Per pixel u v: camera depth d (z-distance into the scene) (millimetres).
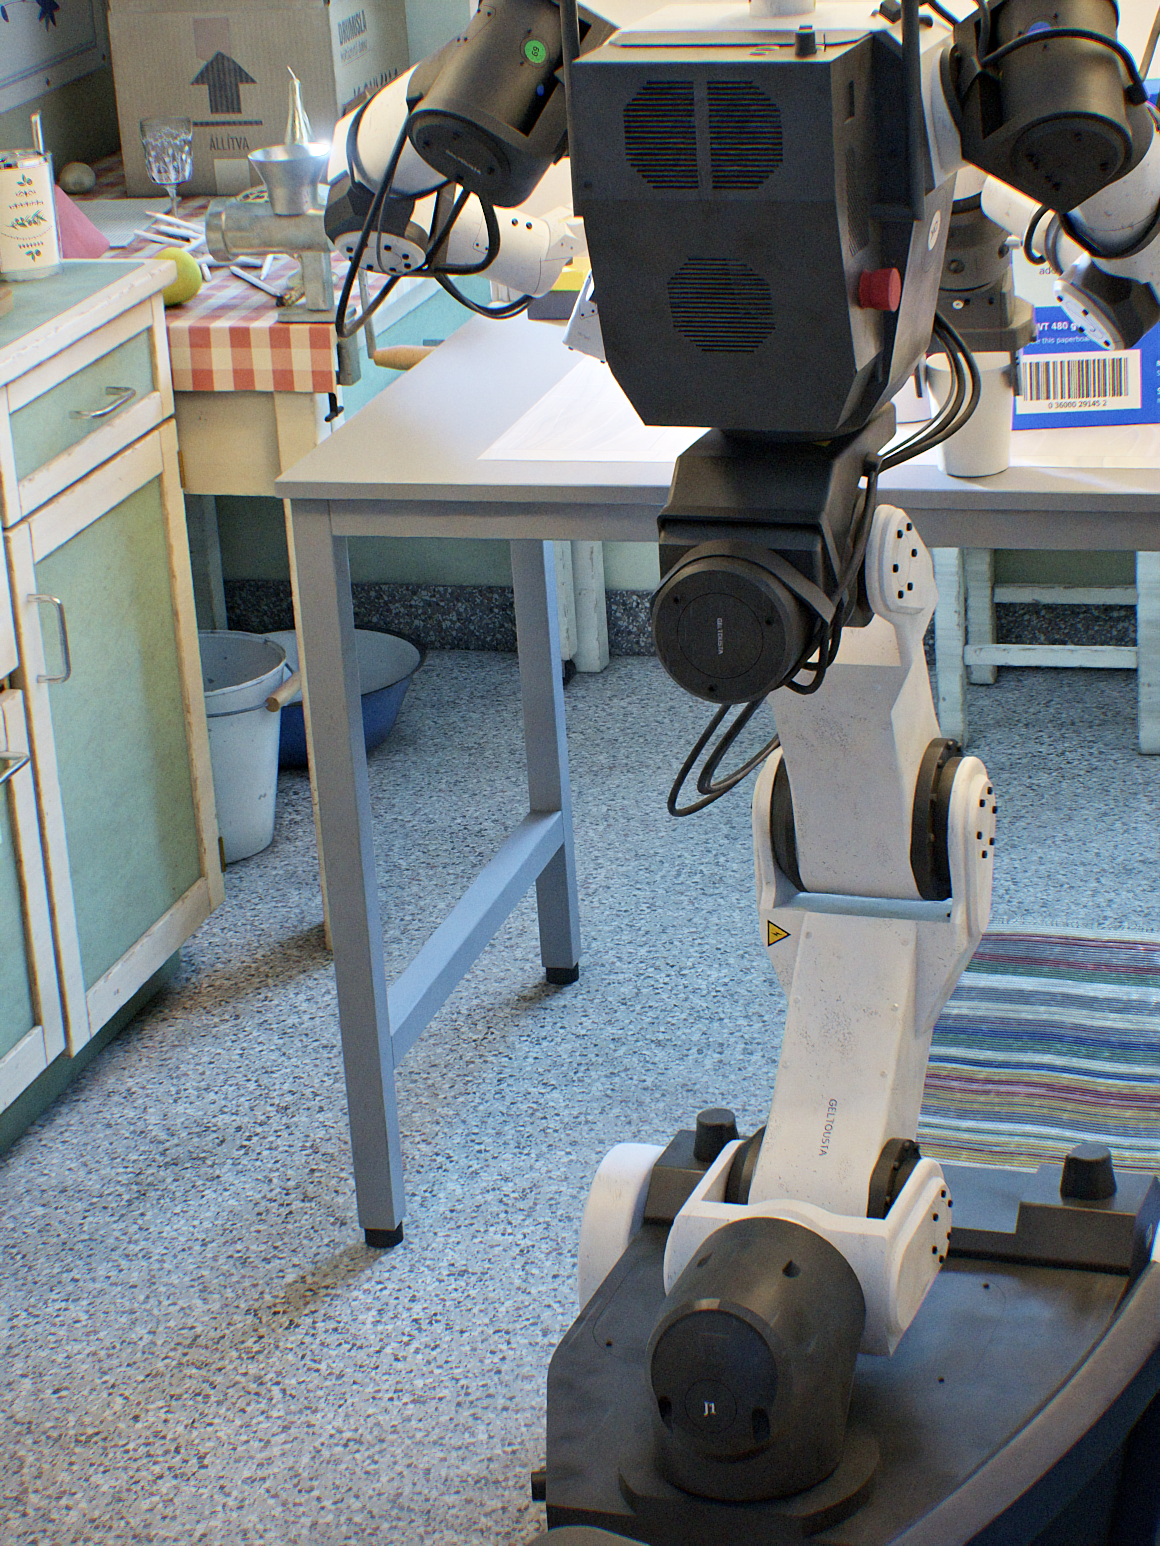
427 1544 3277
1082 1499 1576
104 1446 3472
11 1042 3956
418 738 5256
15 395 3887
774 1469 2940
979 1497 1421
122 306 4105
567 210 3293
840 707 3111
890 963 3215
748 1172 3164
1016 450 3456
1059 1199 3352
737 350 2964
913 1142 3199
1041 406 3511
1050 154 2740
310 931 4615
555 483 3454
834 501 2857
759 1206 3093
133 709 4230
